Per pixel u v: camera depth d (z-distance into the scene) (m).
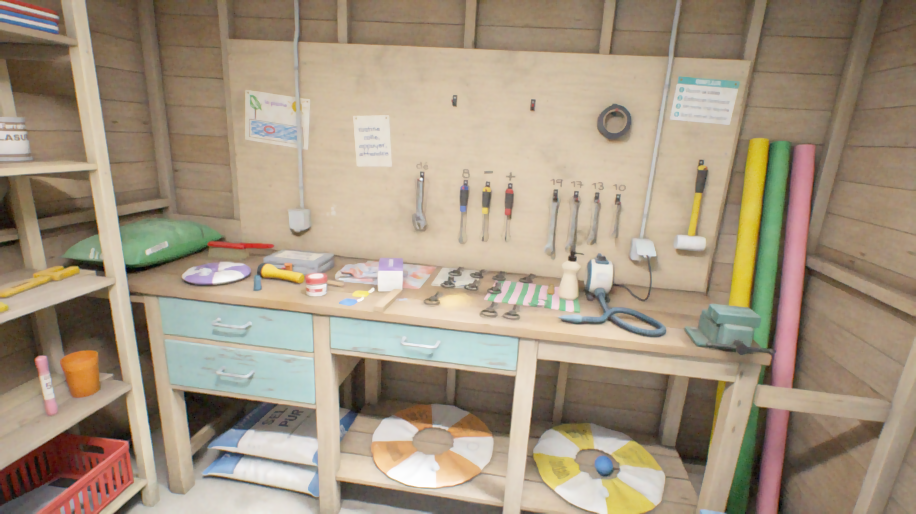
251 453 1.726
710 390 1.915
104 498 1.458
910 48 1.328
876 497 1.258
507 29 1.666
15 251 1.445
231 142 1.876
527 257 1.809
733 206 1.715
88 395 1.414
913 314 1.180
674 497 1.586
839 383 1.488
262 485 1.760
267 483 1.730
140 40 1.821
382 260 1.600
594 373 1.968
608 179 1.690
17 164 1.163
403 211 1.831
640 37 1.613
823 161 1.606
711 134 1.602
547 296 1.569
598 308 1.510
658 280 1.761
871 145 1.446
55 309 1.587
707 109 1.583
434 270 1.811
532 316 1.406
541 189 1.733
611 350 1.316
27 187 1.387
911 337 1.233
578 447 1.787
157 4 1.819
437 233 1.835
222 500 1.679
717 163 1.624
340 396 2.180
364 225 1.870
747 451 1.622
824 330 1.585
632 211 1.708
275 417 1.857
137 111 1.838
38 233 1.430
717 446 1.362
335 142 1.797
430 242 1.849
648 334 1.303
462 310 1.418
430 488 1.556
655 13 1.588
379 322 1.388
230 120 1.852
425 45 1.719
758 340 1.605
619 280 1.782
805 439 1.631
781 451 1.589
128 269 1.596
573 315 1.364
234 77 1.786
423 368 2.078
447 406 1.998
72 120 1.584
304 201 1.879
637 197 1.692
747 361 1.249
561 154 1.690
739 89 1.554
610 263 1.571
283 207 1.899
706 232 1.690
